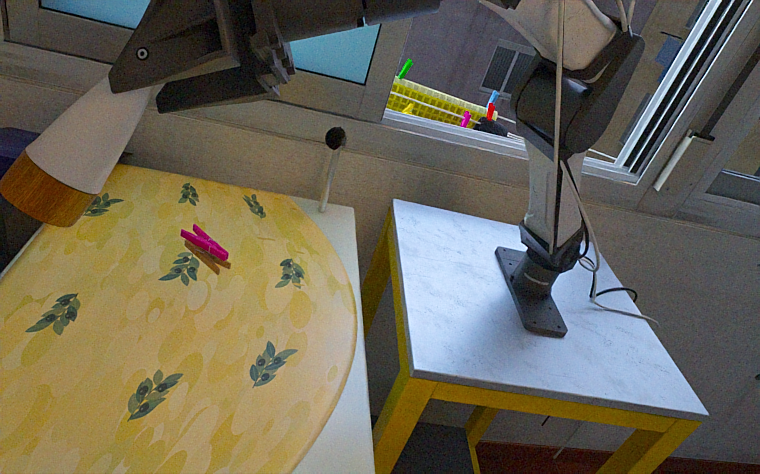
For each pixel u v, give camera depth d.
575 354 0.721
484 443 1.543
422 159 1.000
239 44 0.356
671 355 1.392
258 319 0.666
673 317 1.304
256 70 0.318
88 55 0.848
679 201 1.106
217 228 0.803
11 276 0.614
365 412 0.592
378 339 1.264
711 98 0.972
